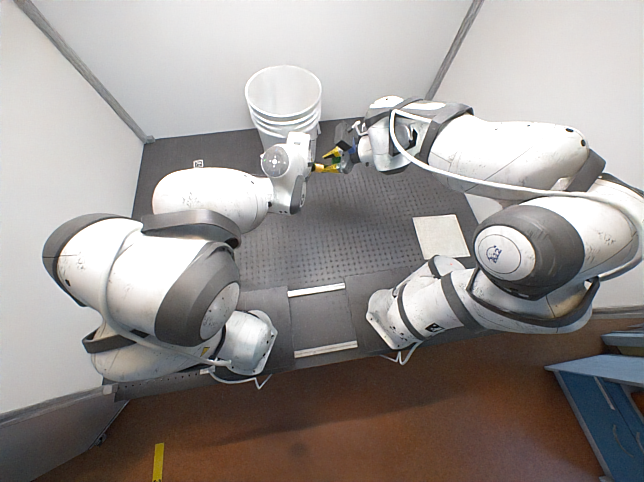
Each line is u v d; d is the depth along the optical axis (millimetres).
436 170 313
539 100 736
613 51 562
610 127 586
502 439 1309
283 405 1365
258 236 1020
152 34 835
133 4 757
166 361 282
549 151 253
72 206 783
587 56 610
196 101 1087
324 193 1111
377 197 1104
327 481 1234
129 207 1052
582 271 232
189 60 928
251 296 892
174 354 279
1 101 626
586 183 253
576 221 227
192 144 1228
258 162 1183
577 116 648
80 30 796
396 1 856
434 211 1079
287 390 1395
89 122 900
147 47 868
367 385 1408
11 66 661
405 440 1304
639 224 223
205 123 1202
